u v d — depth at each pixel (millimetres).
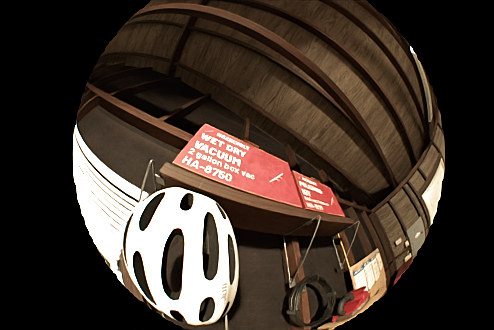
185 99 1148
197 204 156
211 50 1275
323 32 827
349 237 859
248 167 427
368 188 1687
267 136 1583
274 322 191
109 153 327
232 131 1171
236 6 898
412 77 617
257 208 329
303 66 519
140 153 464
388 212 1353
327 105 1328
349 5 502
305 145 1637
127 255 61
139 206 119
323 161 1680
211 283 92
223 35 1047
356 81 1084
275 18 944
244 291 293
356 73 1037
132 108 503
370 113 1197
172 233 107
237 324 156
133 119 498
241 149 489
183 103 1062
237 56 1275
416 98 680
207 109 1244
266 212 346
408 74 648
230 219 372
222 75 1428
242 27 391
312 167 1664
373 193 1704
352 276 400
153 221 100
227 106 1622
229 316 182
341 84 1163
